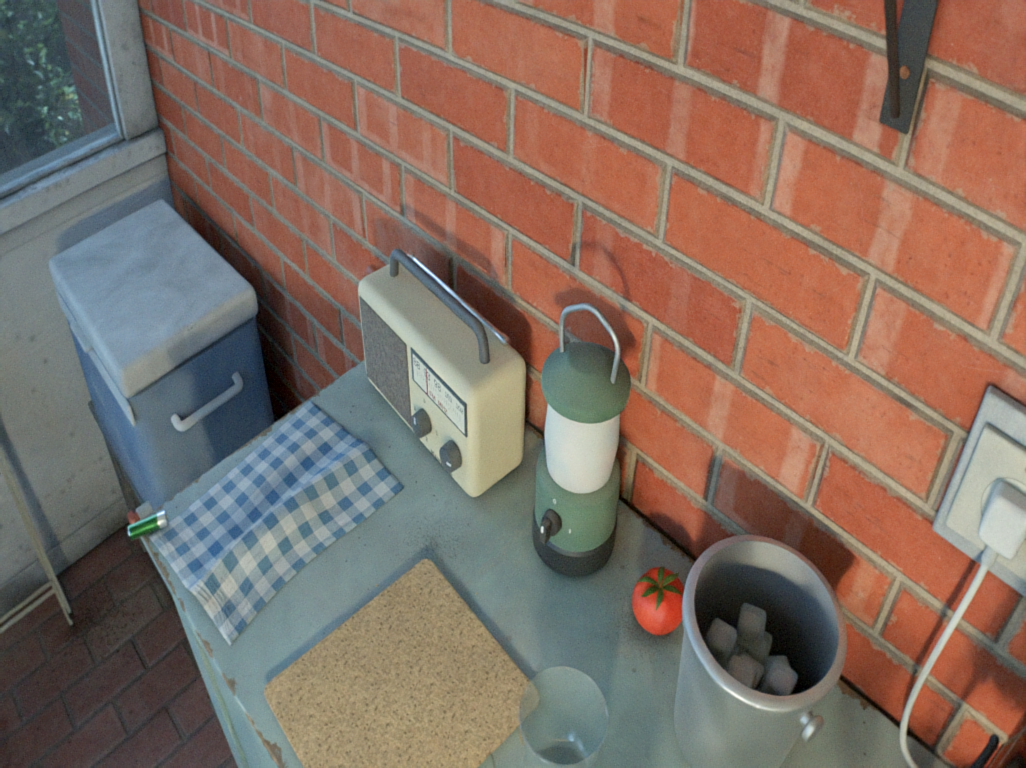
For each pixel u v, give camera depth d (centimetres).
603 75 67.8
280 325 147.6
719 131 61.1
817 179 56.2
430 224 96.5
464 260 94.5
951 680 62.3
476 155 85.0
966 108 45.7
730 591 67.8
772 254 61.7
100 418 153.2
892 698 68.2
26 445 162.6
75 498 178.7
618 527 84.8
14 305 149.5
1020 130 43.5
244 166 134.1
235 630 72.8
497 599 77.6
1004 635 57.1
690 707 62.2
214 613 73.8
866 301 57.1
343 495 85.7
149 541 79.7
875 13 48.0
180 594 75.3
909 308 54.1
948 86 46.1
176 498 84.3
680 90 62.4
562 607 77.3
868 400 59.7
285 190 124.6
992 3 42.0
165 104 156.0
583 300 80.9
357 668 70.6
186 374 126.9
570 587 79.0
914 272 52.8
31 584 174.5
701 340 70.9
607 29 65.5
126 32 149.1
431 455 91.2
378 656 71.6
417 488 87.5
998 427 50.5
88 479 180.3
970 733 62.5
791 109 55.6
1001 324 49.3
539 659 73.0
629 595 78.5
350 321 123.4
